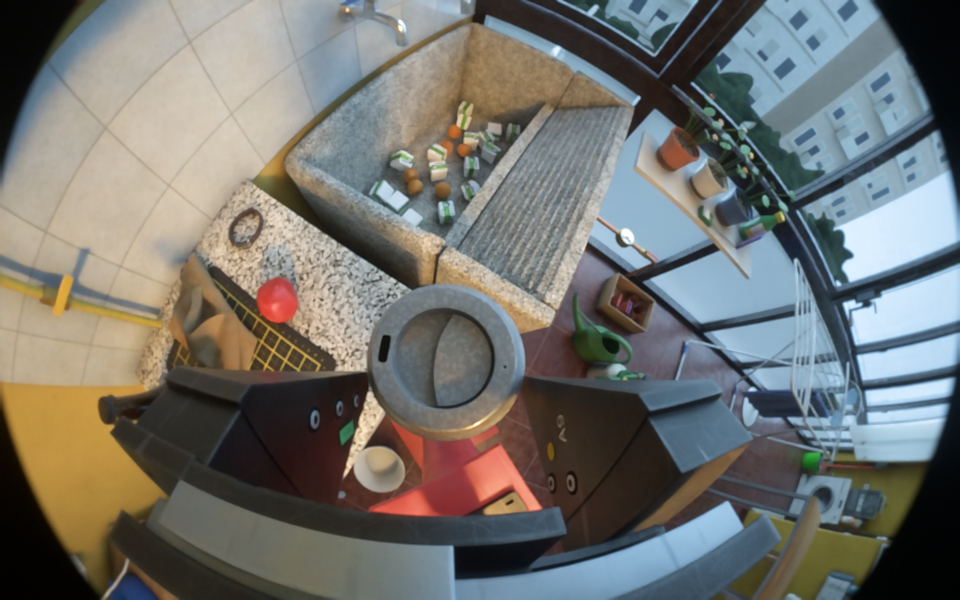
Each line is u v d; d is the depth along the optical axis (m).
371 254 0.700
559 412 0.088
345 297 0.386
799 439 1.622
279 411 0.051
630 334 1.448
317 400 0.072
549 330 1.369
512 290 0.466
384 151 0.772
